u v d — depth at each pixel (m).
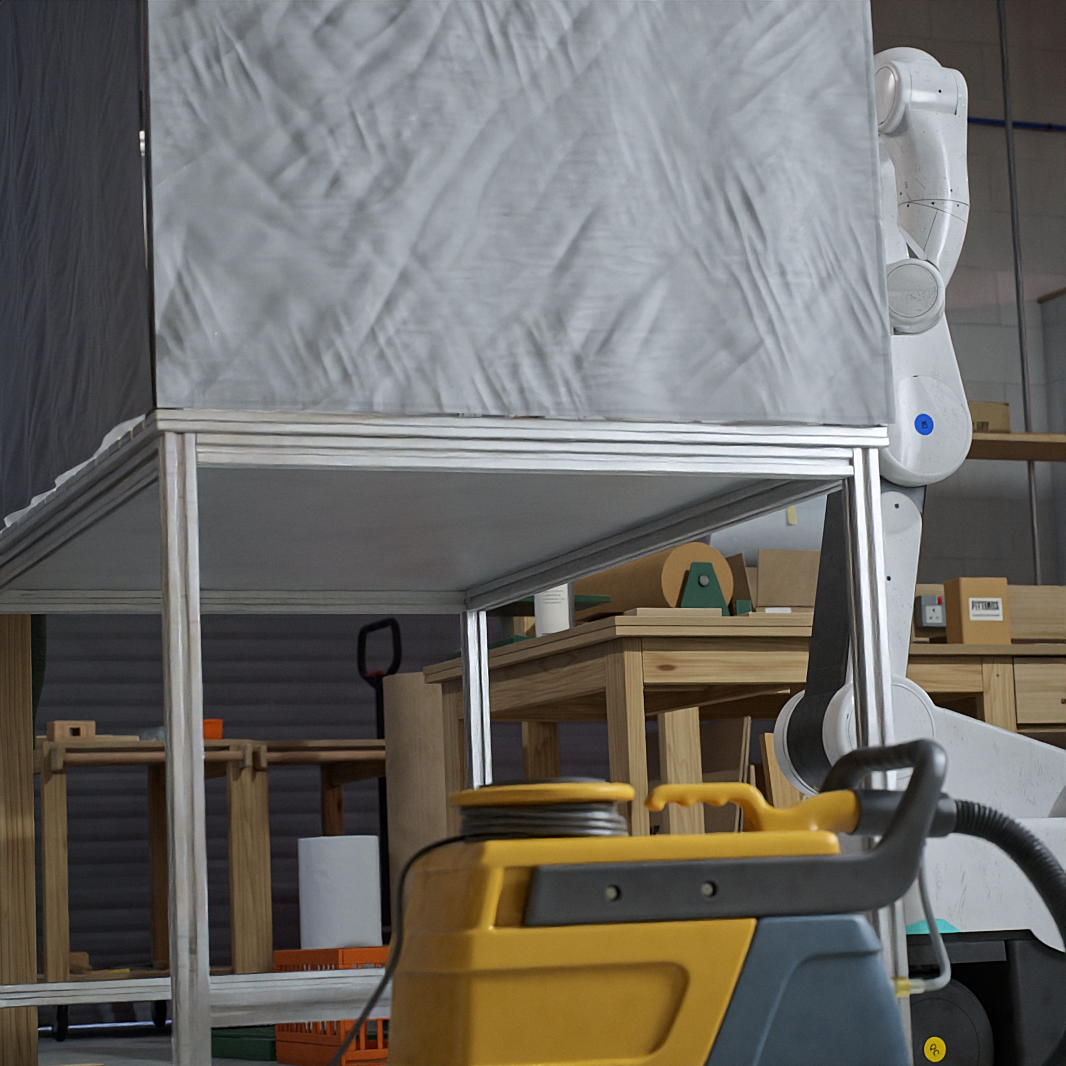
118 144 2.955
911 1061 3.026
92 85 3.071
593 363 2.986
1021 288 8.172
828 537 3.897
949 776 3.765
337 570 3.988
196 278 2.856
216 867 9.334
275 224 2.889
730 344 3.046
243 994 2.785
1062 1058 2.393
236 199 2.880
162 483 2.849
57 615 9.255
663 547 3.640
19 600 4.061
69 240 3.218
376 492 3.289
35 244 3.400
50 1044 7.638
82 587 4.063
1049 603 8.061
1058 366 10.893
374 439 2.913
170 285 2.845
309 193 2.903
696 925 2.333
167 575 2.820
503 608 6.140
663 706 6.155
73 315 3.190
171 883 2.796
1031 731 7.010
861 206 3.127
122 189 2.937
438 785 7.051
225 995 2.779
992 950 3.560
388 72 2.950
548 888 2.292
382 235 2.922
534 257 2.983
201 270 2.859
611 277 3.006
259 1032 6.381
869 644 3.078
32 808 4.288
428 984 2.309
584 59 3.033
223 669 9.447
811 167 3.114
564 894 2.297
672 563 6.676
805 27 3.136
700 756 6.619
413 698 7.081
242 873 8.017
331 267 2.898
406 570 4.019
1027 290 11.000
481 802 2.341
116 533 3.536
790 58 3.121
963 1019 3.550
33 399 3.380
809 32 3.138
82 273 3.147
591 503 3.445
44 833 7.813
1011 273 10.981
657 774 7.133
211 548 3.708
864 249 3.120
